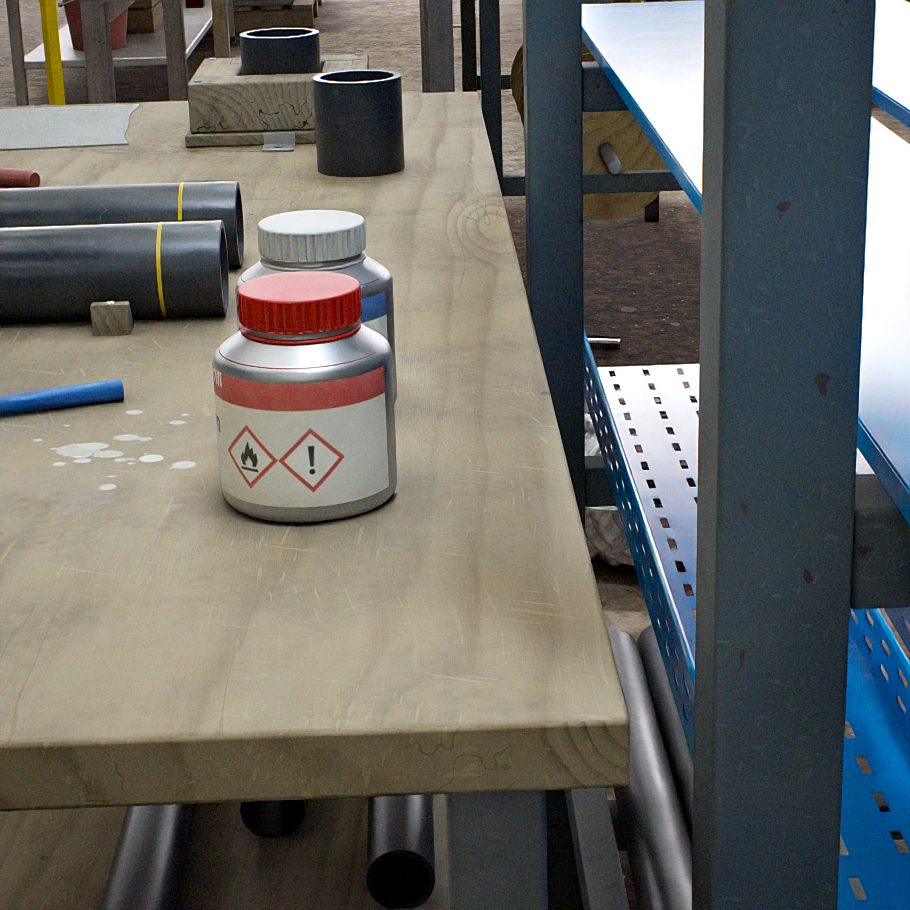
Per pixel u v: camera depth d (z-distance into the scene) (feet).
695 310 14.996
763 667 2.354
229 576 2.848
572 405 6.035
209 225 4.163
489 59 12.832
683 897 5.715
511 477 3.210
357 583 2.810
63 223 4.510
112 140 6.253
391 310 3.494
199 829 6.291
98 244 4.123
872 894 3.787
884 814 4.071
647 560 5.054
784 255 2.183
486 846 2.557
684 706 4.449
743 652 2.346
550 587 2.777
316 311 2.960
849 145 2.144
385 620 2.685
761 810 2.420
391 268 4.571
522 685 2.484
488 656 2.568
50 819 6.378
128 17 25.890
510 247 4.736
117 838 6.252
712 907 2.467
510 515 3.047
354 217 3.488
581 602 2.724
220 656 2.591
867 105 2.130
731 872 2.448
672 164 4.200
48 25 14.949
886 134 4.333
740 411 2.244
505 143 21.821
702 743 2.477
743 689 2.363
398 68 27.486
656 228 17.655
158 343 4.025
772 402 2.241
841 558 2.309
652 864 5.915
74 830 6.307
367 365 2.989
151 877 5.673
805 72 2.115
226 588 2.806
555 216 5.834
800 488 2.278
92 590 2.813
